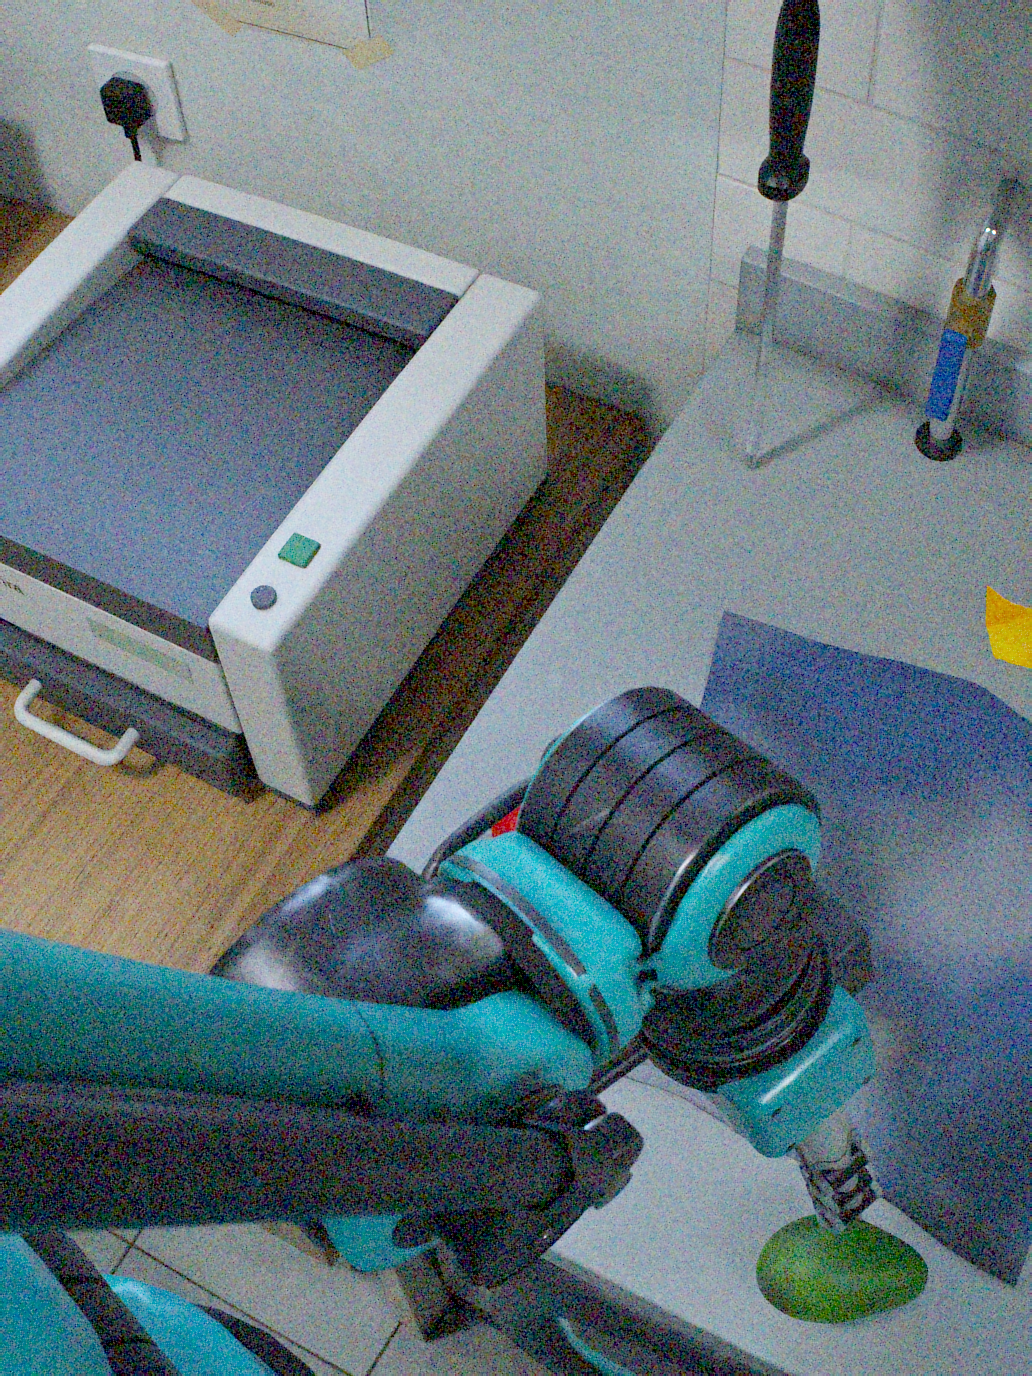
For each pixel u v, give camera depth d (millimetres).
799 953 489
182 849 1189
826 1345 847
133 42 1255
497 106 1126
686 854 422
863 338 1105
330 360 1147
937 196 988
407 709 1228
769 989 487
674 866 423
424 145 1199
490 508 1218
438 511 1133
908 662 1030
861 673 1024
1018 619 1035
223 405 1124
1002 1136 888
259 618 1011
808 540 1077
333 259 1150
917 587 1055
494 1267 404
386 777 1203
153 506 1074
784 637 1040
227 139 1307
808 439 1116
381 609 1122
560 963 418
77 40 1285
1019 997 923
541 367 1181
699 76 1009
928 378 1102
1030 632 1031
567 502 1303
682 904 426
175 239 1173
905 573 1061
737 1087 522
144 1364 439
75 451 1104
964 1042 914
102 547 1058
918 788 988
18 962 239
